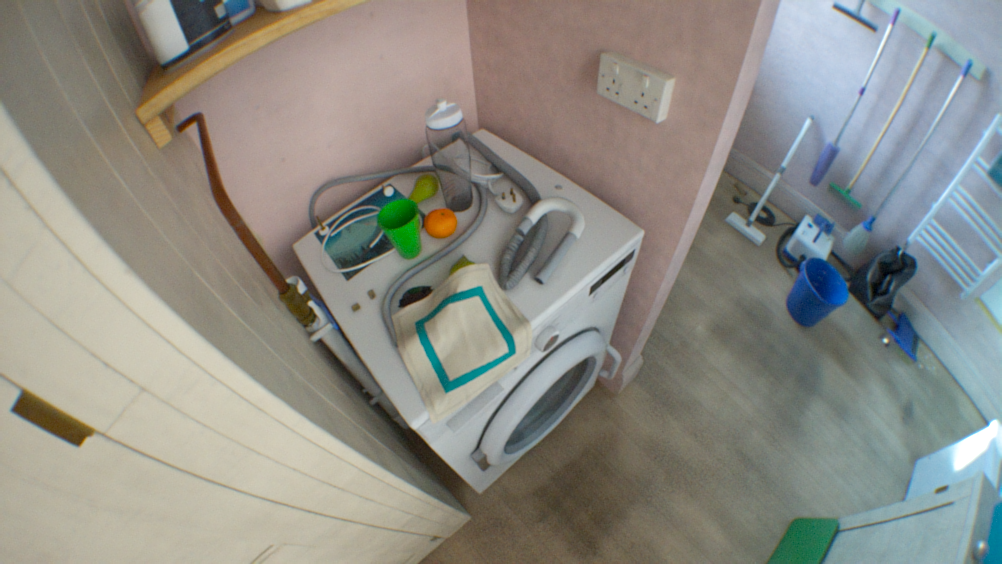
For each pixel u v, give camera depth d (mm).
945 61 761
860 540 850
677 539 1255
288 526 426
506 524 1299
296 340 556
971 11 481
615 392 1521
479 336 649
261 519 369
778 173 1781
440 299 654
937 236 1247
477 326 651
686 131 606
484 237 775
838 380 1542
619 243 764
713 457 1400
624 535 1273
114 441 167
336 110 741
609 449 1430
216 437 252
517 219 799
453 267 672
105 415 152
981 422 1347
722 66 467
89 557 173
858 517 937
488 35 786
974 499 462
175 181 293
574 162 893
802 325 1690
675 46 502
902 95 1038
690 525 1277
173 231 230
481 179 829
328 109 724
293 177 774
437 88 896
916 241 1434
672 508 1313
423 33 746
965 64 671
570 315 783
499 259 746
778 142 1863
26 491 103
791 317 1719
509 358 677
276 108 627
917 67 883
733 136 616
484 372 646
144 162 211
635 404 1516
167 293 173
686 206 721
